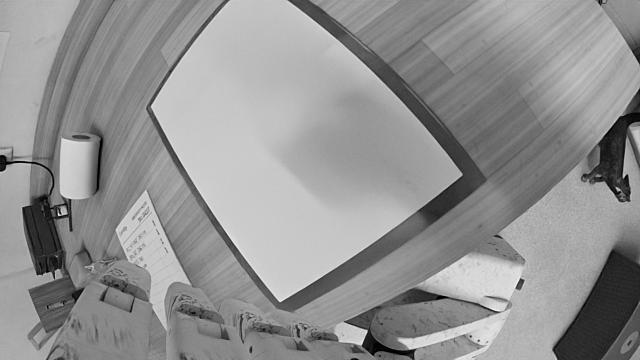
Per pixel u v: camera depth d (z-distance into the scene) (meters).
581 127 0.130
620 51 0.090
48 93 0.358
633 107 0.511
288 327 0.079
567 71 0.127
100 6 0.306
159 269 0.315
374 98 0.191
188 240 0.284
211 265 0.275
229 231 0.256
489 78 0.157
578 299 0.748
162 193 0.291
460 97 0.168
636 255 0.566
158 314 0.341
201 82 0.247
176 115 0.265
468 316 0.565
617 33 0.085
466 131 0.171
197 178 0.263
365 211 0.205
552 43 0.127
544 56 0.134
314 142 0.212
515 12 0.135
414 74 0.178
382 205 0.200
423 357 0.588
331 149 0.208
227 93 0.236
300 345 0.056
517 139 0.156
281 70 0.214
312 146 0.213
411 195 0.191
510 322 0.905
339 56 0.195
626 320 0.382
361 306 0.218
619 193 0.472
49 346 0.609
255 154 0.233
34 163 0.433
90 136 0.334
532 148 0.152
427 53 0.171
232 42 0.228
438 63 0.170
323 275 0.226
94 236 0.406
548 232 0.813
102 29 0.340
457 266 0.639
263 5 0.211
